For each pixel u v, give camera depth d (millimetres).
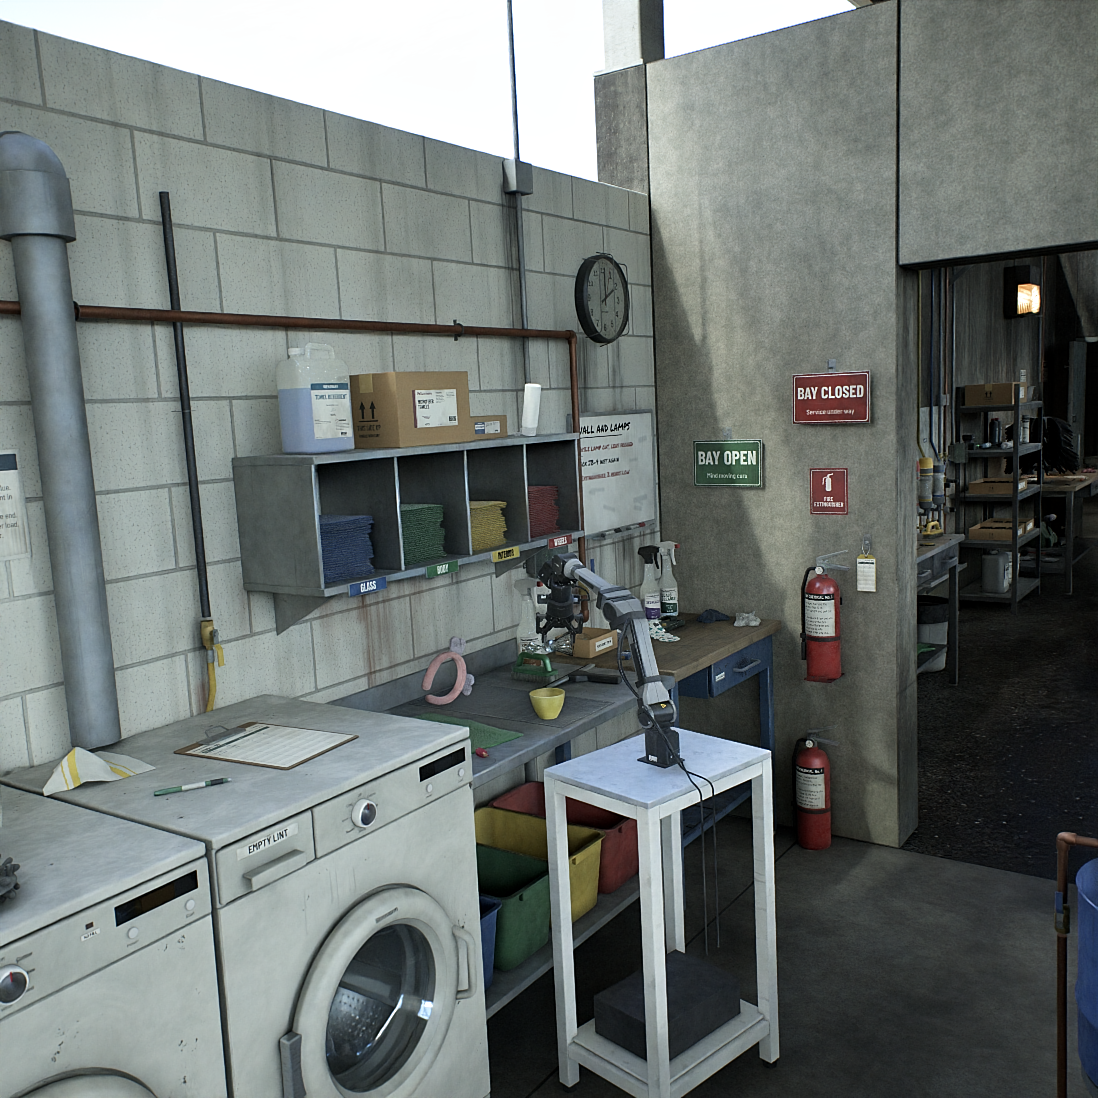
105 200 2415
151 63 2499
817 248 4029
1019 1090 2749
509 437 3322
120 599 2480
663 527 4570
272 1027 1937
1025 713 5815
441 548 3120
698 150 4241
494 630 3648
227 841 1833
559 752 3908
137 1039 1710
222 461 2698
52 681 2354
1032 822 4384
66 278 2228
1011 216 3644
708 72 4174
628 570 4373
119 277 2448
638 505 4394
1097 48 3443
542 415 3831
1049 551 9841
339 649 3055
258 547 2706
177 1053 1773
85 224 2378
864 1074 2833
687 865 4125
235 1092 1876
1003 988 3204
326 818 2017
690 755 2762
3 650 2263
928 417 7768
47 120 2301
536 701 2985
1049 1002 3125
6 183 2143
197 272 2618
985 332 9074
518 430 3716
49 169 2172
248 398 2757
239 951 1868
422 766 2235
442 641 3425
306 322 2838
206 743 2321
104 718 2332
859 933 3555
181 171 2572
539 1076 2886
